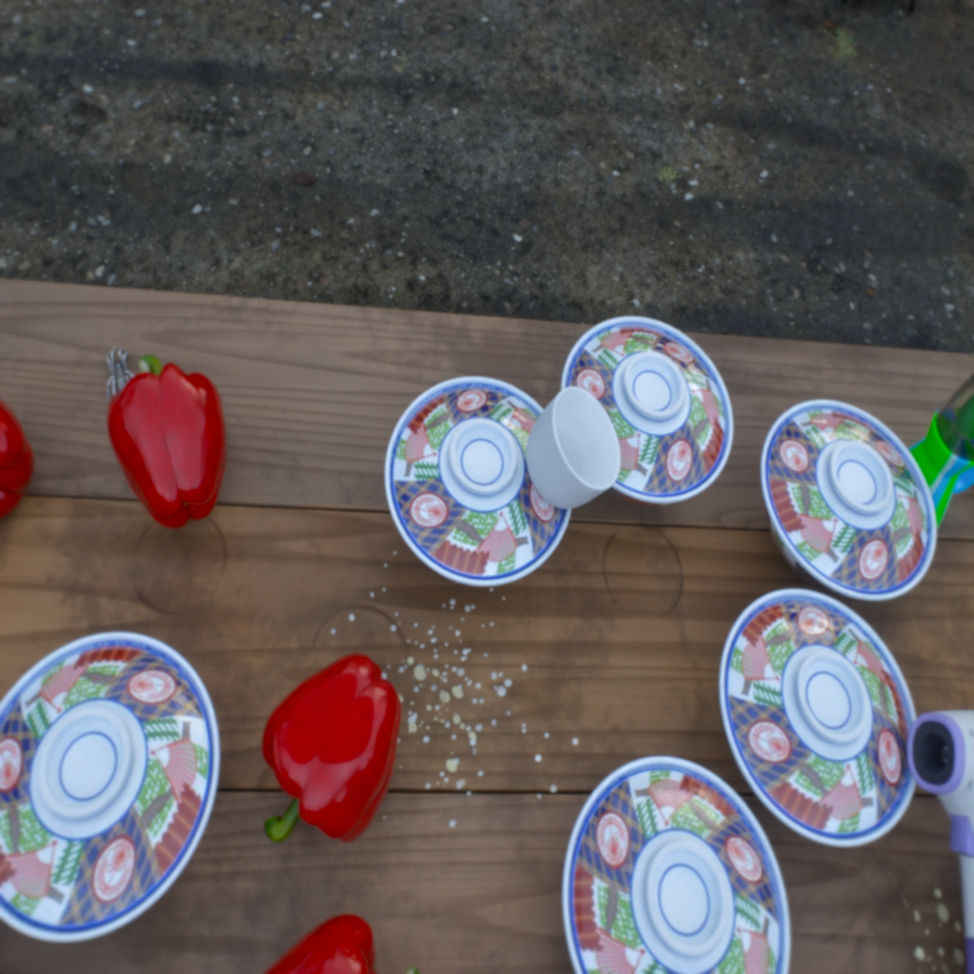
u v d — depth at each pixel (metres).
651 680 0.637
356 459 0.688
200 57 2.010
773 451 0.664
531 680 0.625
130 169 1.826
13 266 1.674
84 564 0.619
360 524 0.663
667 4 2.354
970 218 2.121
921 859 0.605
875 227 2.060
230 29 2.068
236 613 0.618
